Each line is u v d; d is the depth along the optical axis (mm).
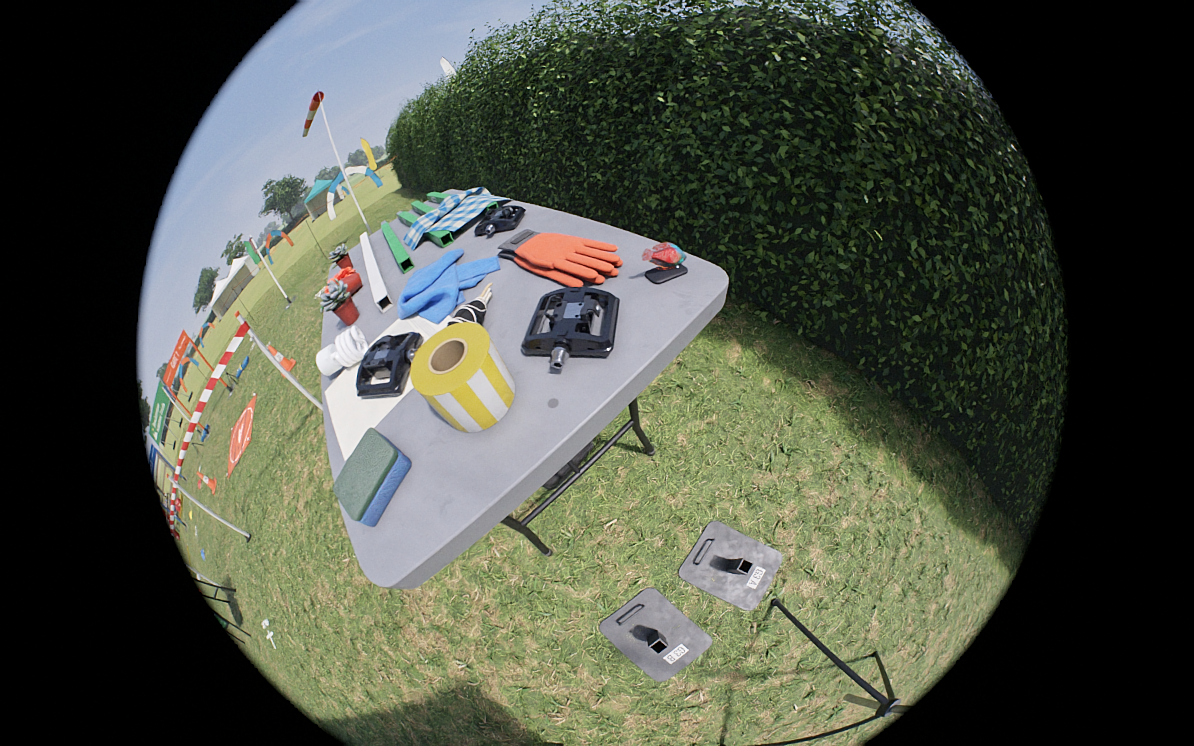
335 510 855
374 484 209
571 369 316
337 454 264
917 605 294
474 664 508
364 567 175
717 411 1055
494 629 607
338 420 299
